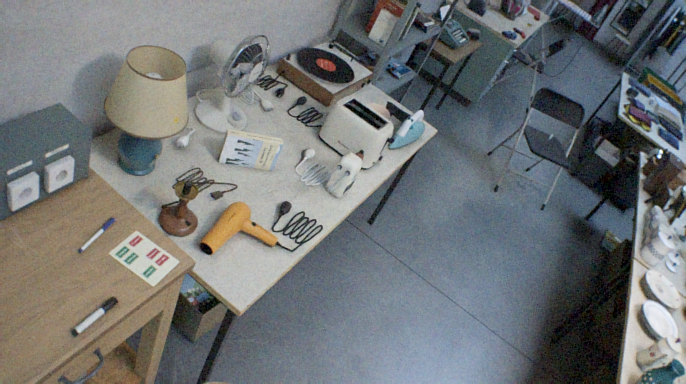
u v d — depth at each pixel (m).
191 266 1.382
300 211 1.868
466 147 4.284
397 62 3.660
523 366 2.778
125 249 1.322
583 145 5.400
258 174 1.919
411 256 3.066
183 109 1.546
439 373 2.529
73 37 1.407
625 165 4.633
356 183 2.112
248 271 1.588
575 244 3.901
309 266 2.702
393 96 4.411
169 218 1.573
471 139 4.422
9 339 1.031
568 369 2.895
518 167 4.410
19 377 0.986
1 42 1.200
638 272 2.519
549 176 4.534
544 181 4.426
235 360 2.159
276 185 1.915
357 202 2.029
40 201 1.313
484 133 4.606
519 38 4.532
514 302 3.134
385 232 3.127
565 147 5.151
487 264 3.294
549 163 4.724
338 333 2.471
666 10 7.750
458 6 4.467
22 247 1.198
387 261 2.956
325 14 2.744
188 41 1.899
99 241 1.307
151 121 1.470
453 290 2.998
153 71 1.604
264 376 2.160
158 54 1.545
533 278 3.382
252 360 2.191
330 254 2.822
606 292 2.716
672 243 2.558
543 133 4.021
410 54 4.807
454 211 3.564
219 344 1.652
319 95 2.411
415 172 3.715
